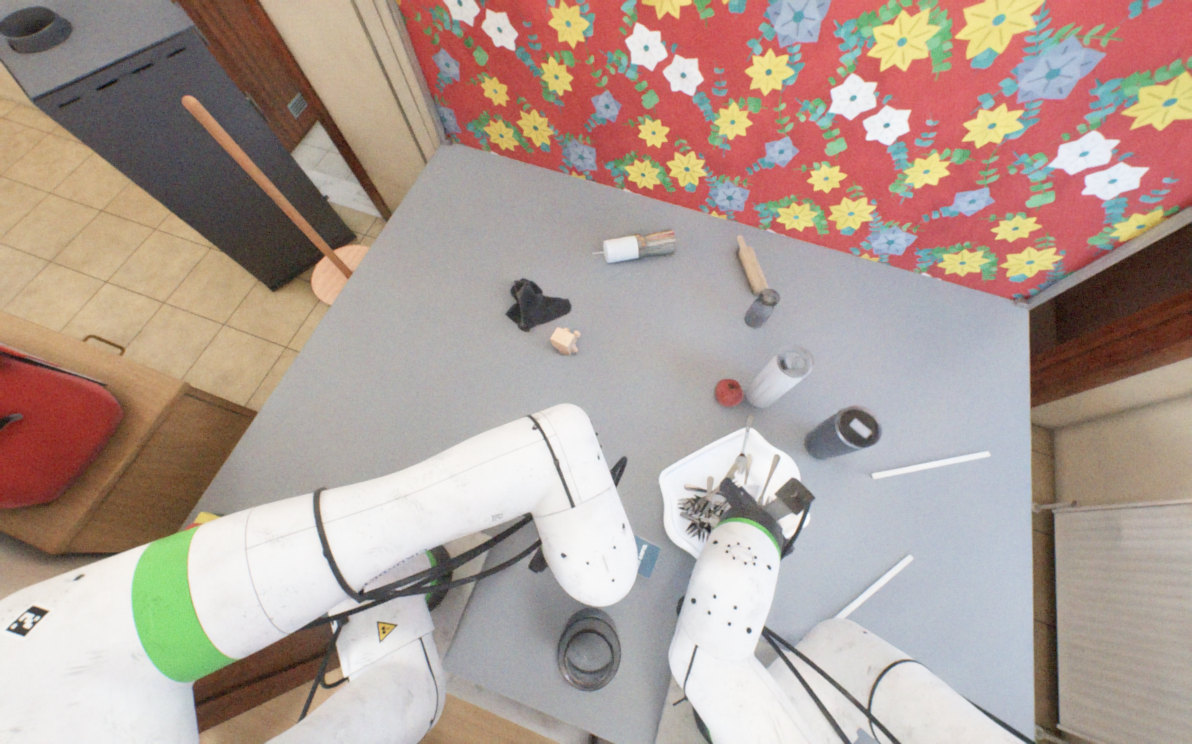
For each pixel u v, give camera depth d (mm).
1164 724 1123
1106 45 692
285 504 399
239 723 1422
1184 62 680
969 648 884
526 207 1286
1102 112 768
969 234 1062
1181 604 1167
